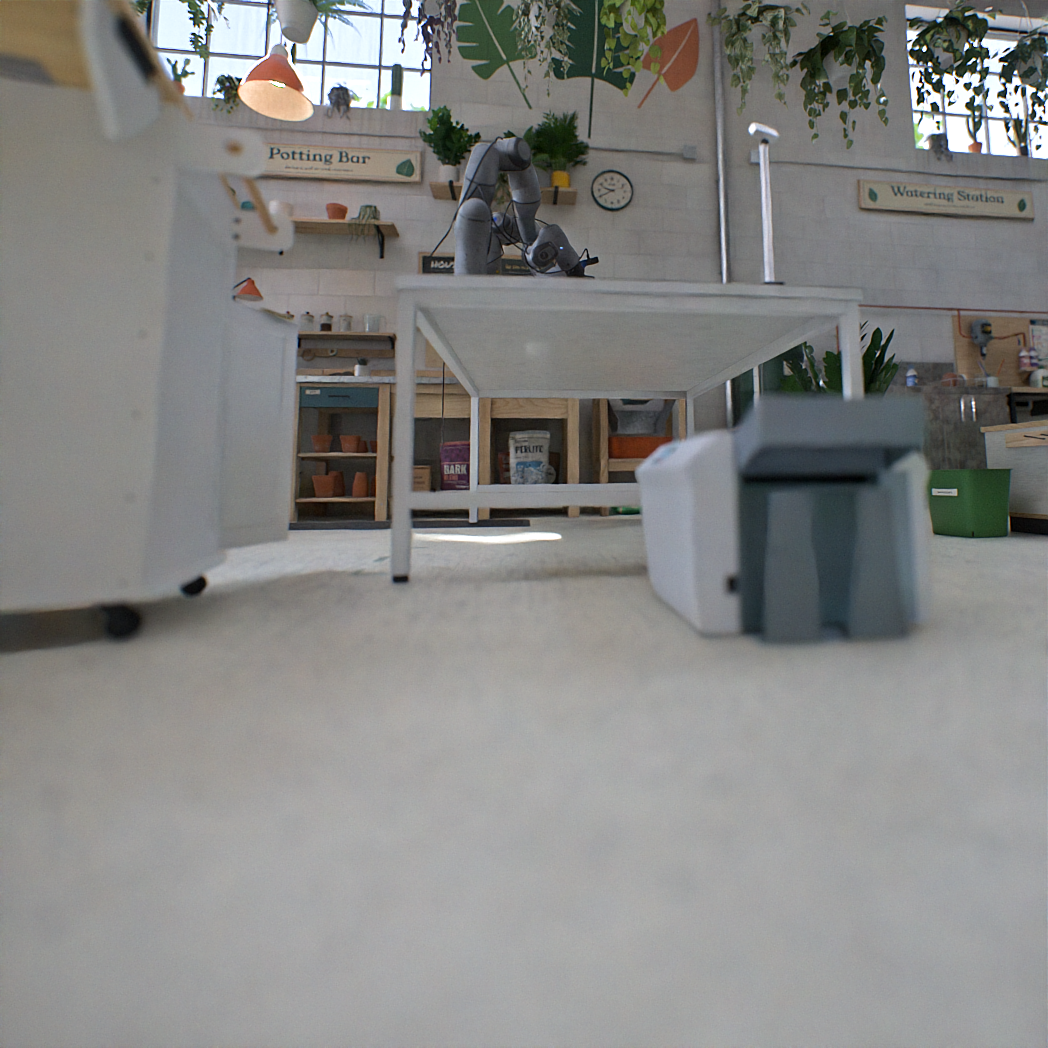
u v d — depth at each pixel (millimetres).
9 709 680
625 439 4191
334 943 332
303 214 4577
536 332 2076
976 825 437
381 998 297
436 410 3921
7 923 350
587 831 434
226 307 1409
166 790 497
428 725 625
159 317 1005
